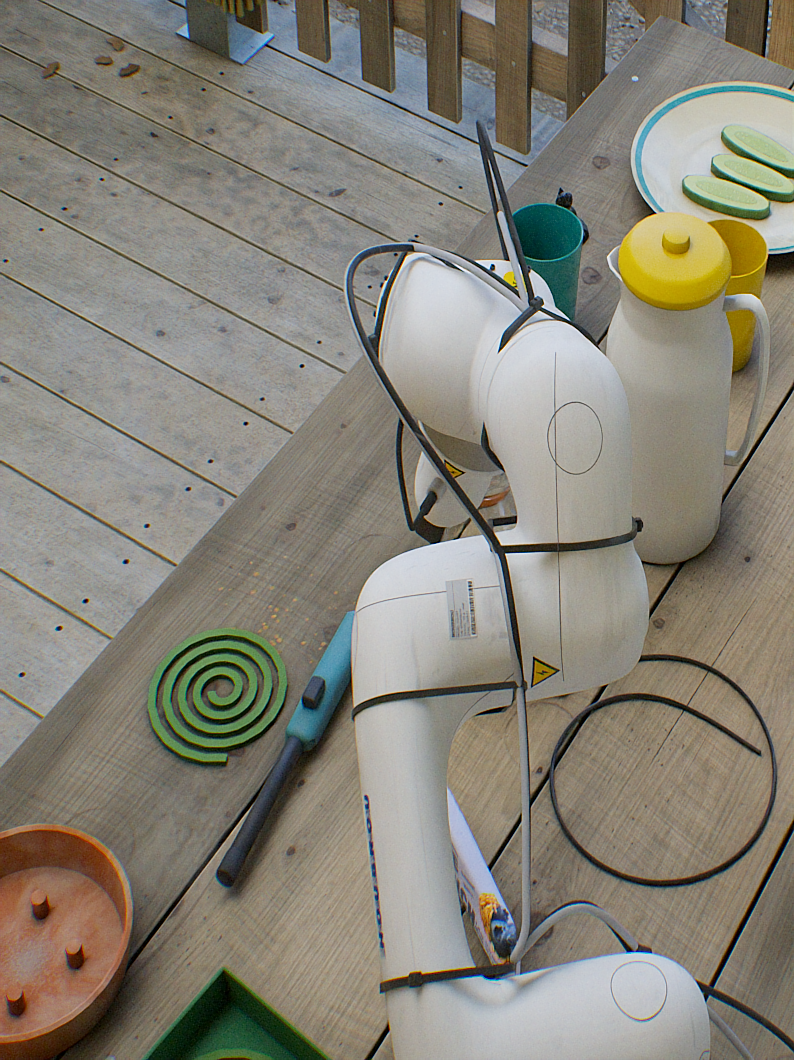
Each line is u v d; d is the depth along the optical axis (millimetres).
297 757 1505
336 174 3337
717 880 1471
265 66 3537
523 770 1053
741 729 1568
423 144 3407
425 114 3467
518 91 3235
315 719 1521
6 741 2506
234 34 3537
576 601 1075
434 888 1031
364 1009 1382
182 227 3218
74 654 2607
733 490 1748
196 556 1659
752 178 2033
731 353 1611
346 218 3266
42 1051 1330
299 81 3512
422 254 1262
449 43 3265
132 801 1489
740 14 2933
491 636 1066
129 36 3577
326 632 1611
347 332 3068
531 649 1073
